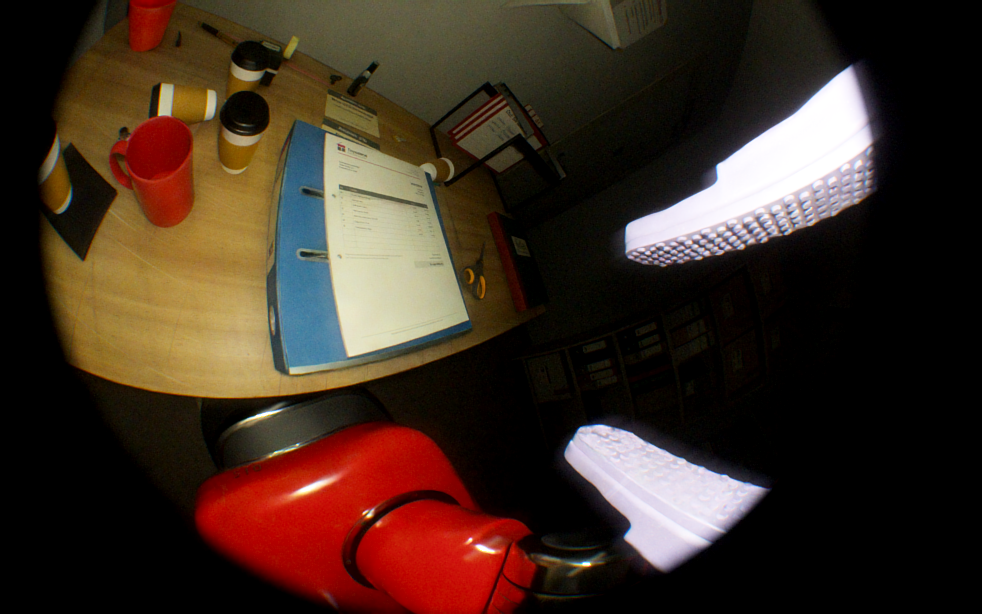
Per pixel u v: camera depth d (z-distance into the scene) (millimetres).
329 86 468
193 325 121
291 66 387
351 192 298
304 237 221
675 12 434
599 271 1768
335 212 264
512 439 1214
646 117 1040
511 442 1189
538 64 673
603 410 1337
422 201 415
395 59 562
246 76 211
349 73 554
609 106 919
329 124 420
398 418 832
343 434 172
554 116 925
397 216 347
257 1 268
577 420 1438
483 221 755
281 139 316
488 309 546
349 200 289
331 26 416
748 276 726
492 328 519
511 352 1785
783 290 457
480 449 998
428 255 359
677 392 829
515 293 656
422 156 653
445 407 1051
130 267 74
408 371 1037
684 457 544
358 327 216
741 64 574
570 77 741
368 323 228
